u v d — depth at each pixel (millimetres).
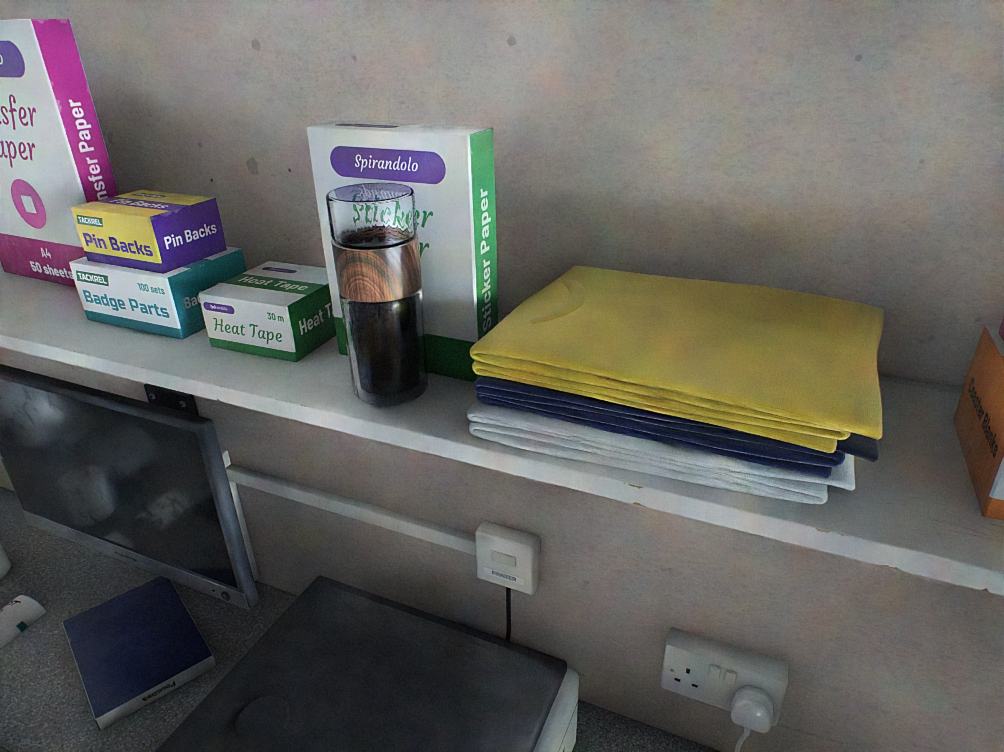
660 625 888
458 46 666
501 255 747
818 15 537
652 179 645
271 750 773
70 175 788
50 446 1023
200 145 856
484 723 797
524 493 886
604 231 686
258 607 1188
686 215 646
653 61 600
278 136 801
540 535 907
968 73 514
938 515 450
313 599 975
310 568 1164
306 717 809
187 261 731
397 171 566
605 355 494
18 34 727
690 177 630
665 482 488
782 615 801
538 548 904
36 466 1070
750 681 827
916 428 544
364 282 535
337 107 751
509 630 987
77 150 778
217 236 761
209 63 796
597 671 977
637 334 527
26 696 1039
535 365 496
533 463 516
